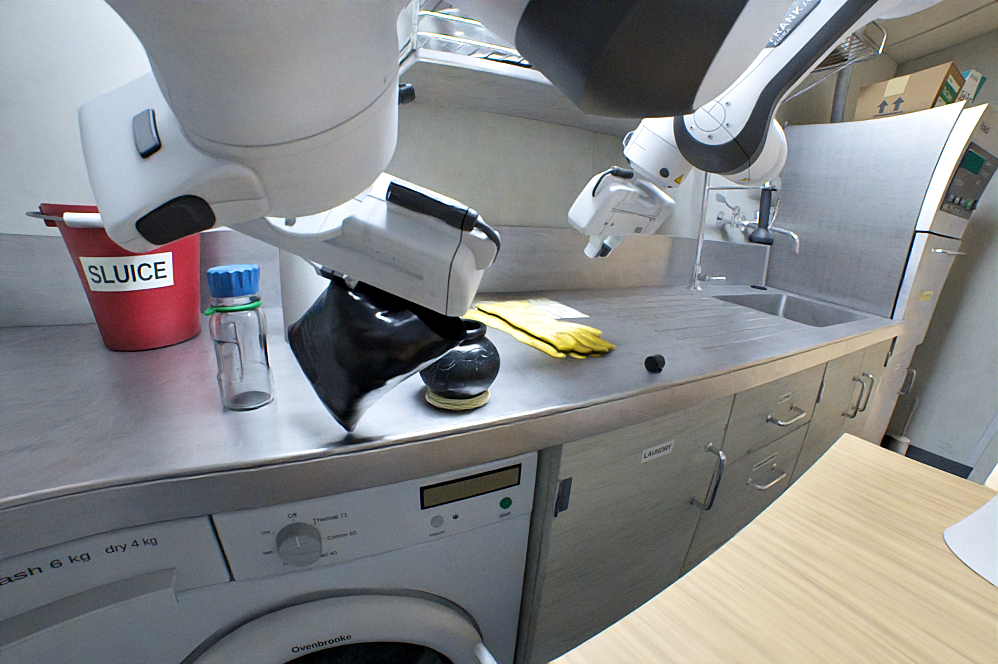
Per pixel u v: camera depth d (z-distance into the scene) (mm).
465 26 615
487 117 919
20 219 573
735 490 790
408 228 204
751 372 626
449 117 880
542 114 897
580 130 1040
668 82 105
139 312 511
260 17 81
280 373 500
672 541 721
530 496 543
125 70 579
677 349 688
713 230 1394
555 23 100
